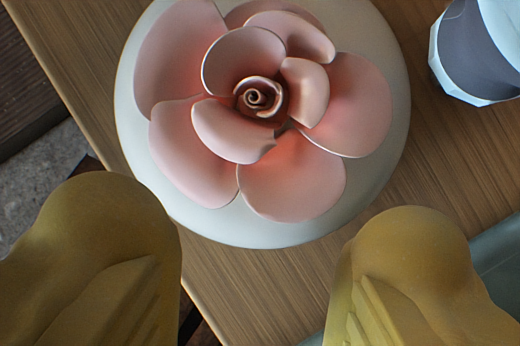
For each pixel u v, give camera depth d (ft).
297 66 0.619
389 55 0.705
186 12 0.608
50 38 0.845
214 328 0.928
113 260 0.308
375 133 0.649
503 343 0.323
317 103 0.624
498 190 0.942
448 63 0.617
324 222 0.726
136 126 0.679
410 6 0.891
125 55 0.680
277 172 0.651
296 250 0.924
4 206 3.734
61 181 3.751
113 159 0.878
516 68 0.390
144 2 0.853
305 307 0.937
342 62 0.635
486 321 0.337
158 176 0.690
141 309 0.308
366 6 0.701
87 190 0.312
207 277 0.916
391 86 0.706
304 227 0.721
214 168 0.640
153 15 0.670
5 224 3.749
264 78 0.612
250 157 0.620
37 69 3.626
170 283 0.342
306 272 0.930
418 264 0.338
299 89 0.629
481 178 0.937
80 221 0.305
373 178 0.723
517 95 0.639
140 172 0.698
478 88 0.618
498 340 0.324
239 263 0.918
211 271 0.915
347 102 0.643
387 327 0.315
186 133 0.634
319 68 0.620
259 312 0.931
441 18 0.623
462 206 0.940
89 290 0.287
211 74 0.610
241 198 0.695
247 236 0.718
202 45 0.620
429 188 0.931
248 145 0.617
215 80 0.615
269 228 0.712
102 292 0.287
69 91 0.859
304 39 0.618
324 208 0.664
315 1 0.675
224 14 0.664
